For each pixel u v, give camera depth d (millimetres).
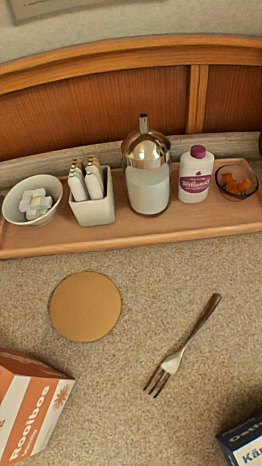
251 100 365
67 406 220
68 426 206
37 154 401
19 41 266
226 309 274
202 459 177
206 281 299
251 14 252
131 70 320
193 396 219
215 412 206
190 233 322
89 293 298
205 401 214
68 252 336
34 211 343
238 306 275
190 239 333
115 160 414
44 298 302
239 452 136
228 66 317
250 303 275
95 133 407
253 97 360
